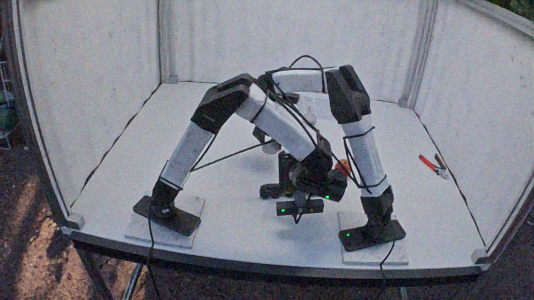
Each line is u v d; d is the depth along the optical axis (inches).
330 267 32.26
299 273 31.58
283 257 33.01
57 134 31.65
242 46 62.20
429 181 44.92
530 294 58.94
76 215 32.67
